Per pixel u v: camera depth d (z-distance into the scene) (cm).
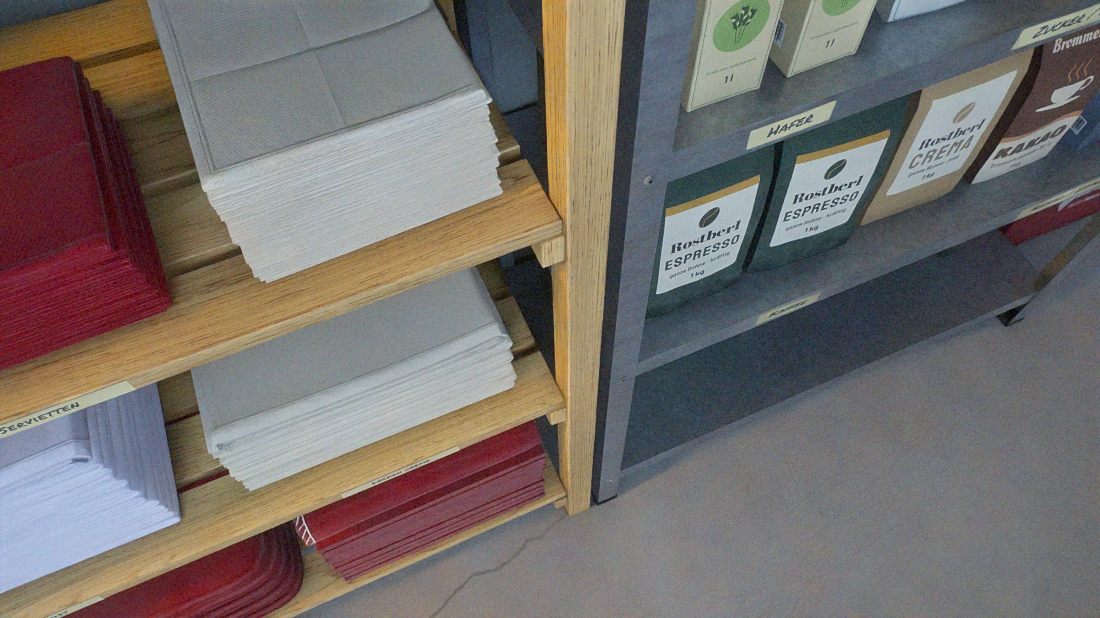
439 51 56.4
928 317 137.7
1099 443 137.8
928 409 141.7
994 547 129.0
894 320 137.5
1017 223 147.4
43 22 76.3
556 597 126.4
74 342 57.8
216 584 96.6
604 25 46.9
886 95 66.9
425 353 82.7
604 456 114.0
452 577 128.4
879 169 86.5
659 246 81.5
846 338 135.9
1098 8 69.7
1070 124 100.2
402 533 110.1
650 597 126.1
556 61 49.8
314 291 59.8
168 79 72.0
